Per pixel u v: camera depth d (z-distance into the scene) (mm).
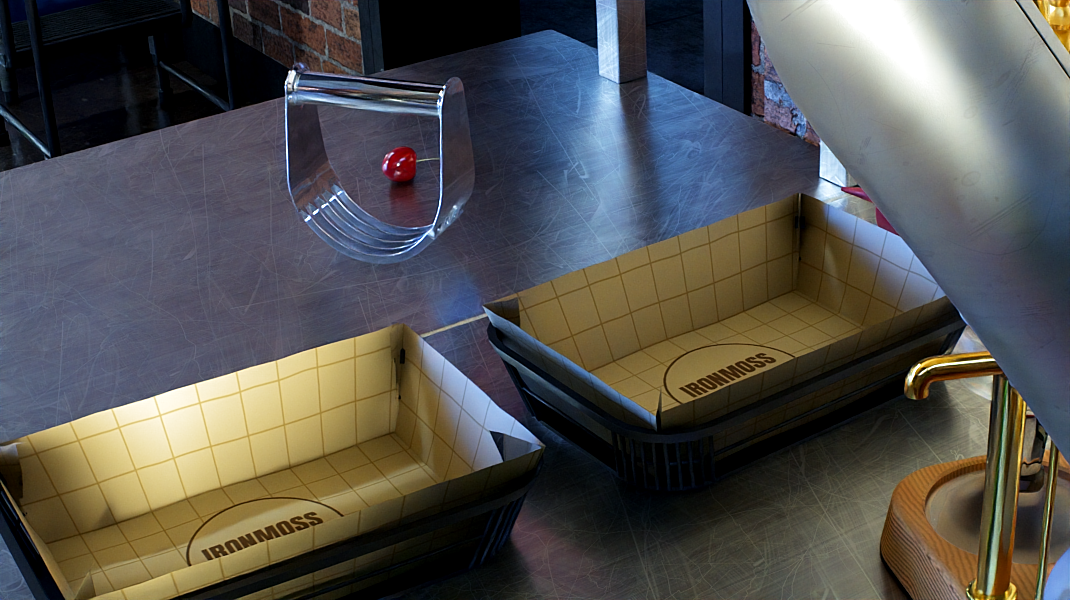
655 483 925
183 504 935
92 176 1366
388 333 982
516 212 1260
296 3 3885
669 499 925
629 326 1054
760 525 899
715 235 1082
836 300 1091
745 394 919
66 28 3970
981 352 664
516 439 864
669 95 1453
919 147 442
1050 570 796
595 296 1039
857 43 432
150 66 4571
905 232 468
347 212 1231
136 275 1202
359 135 1410
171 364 1086
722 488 931
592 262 1181
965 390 1007
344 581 849
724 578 860
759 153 1334
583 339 1038
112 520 922
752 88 2570
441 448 948
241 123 1449
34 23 3595
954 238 455
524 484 856
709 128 1384
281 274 1191
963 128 437
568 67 1526
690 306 1076
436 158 1329
